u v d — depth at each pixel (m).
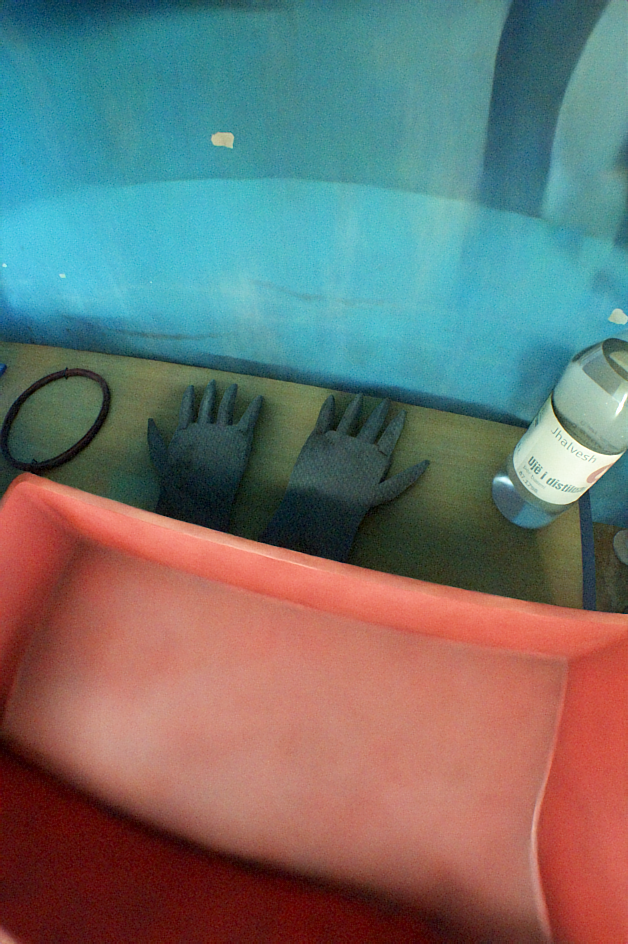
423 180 0.282
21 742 0.263
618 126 0.180
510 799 0.236
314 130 0.268
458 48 0.177
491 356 0.411
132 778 0.259
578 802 0.191
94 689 0.303
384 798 0.252
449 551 0.375
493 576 0.358
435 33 0.173
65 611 0.344
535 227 0.282
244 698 0.304
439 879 0.203
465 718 0.286
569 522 0.384
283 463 0.438
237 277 0.415
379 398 0.518
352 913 0.189
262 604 0.349
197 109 0.265
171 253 0.406
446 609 0.263
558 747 0.251
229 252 0.390
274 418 0.473
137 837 0.217
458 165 0.262
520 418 0.473
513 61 0.173
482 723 0.282
